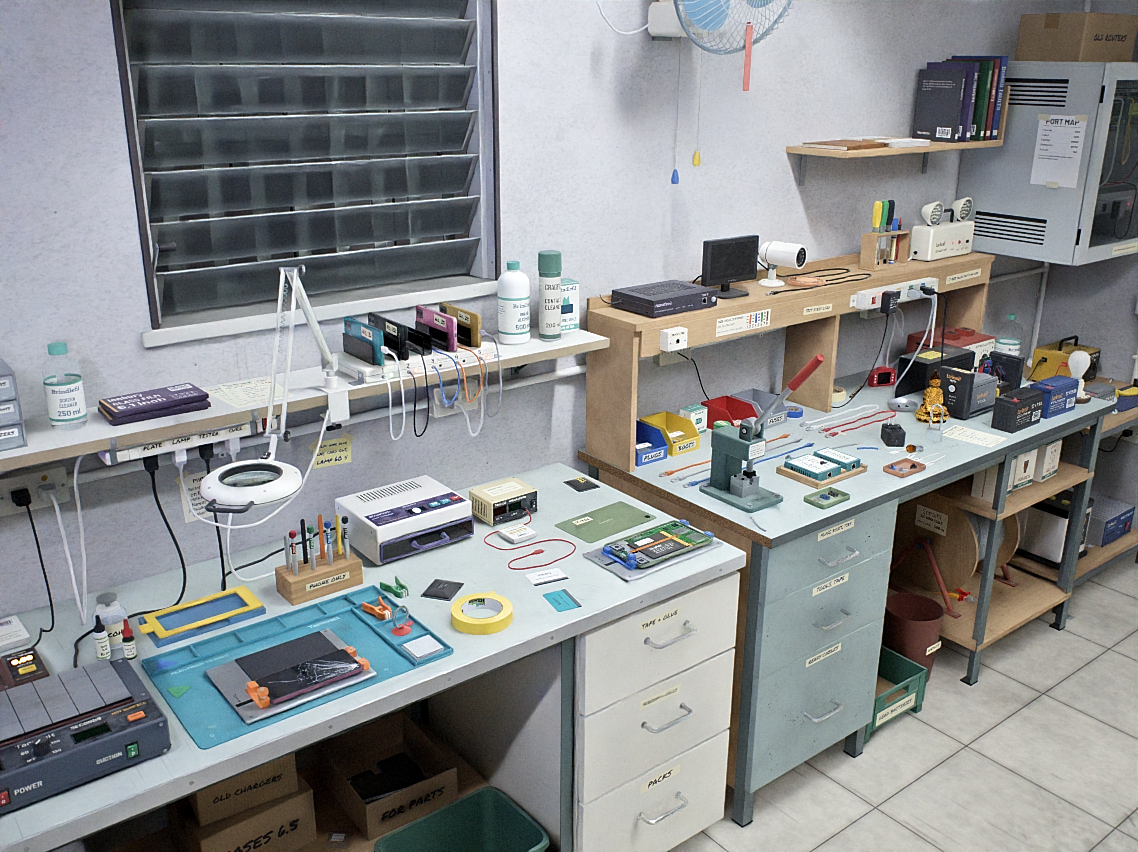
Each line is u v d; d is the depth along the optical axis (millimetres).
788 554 2288
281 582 1991
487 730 2358
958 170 3463
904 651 3021
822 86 2939
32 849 1390
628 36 2470
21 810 1433
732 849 2427
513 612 1954
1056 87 3154
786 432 2851
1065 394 2996
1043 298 4004
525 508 2339
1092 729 2874
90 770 1476
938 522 3224
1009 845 2447
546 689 2117
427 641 1837
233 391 2015
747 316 2665
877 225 3036
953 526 3184
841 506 2381
